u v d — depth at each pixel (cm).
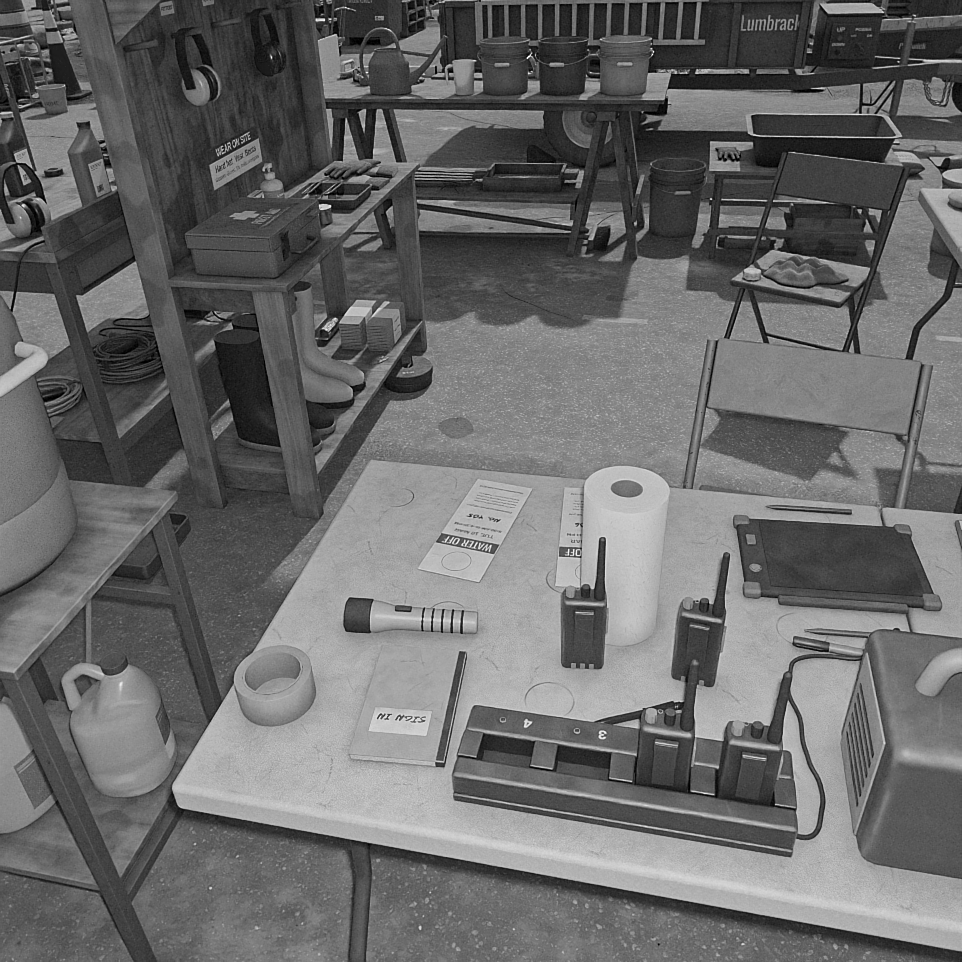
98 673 156.4
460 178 494.8
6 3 984.8
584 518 117.8
